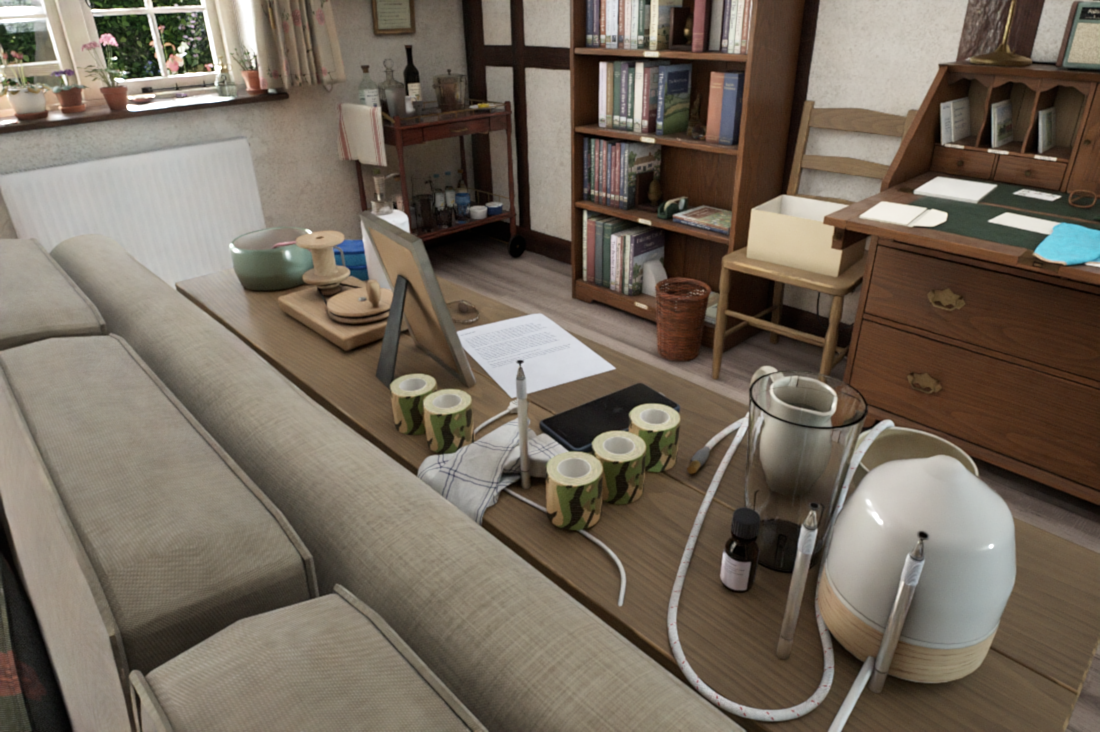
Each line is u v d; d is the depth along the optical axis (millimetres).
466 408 704
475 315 1045
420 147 3613
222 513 480
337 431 633
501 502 651
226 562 438
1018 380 1714
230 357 763
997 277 1672
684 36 2491
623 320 2941
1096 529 1724
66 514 462
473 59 3581
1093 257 1260
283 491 564
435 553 480
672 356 2589
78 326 804
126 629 389
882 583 438
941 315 1803
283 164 3140
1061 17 1797
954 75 1844
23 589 1015
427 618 439
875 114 2181
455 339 809
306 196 3267
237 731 320
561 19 3068
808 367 2536
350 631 389
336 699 342
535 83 3320
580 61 2721
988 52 1944
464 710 346
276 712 331
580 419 761
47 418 580
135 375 677
